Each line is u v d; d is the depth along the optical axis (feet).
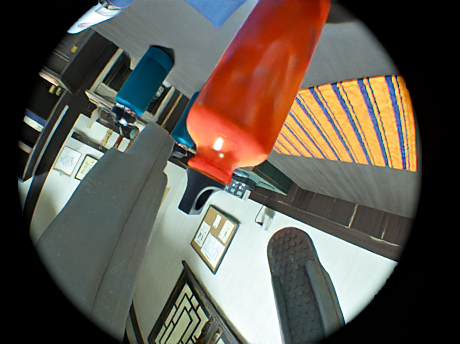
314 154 1.728
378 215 2.289
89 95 4.632
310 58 0.464
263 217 3.709
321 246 2.711
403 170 1.164
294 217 3.311
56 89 4.855
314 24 0.436
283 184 3.415
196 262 4.762
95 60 5.470
